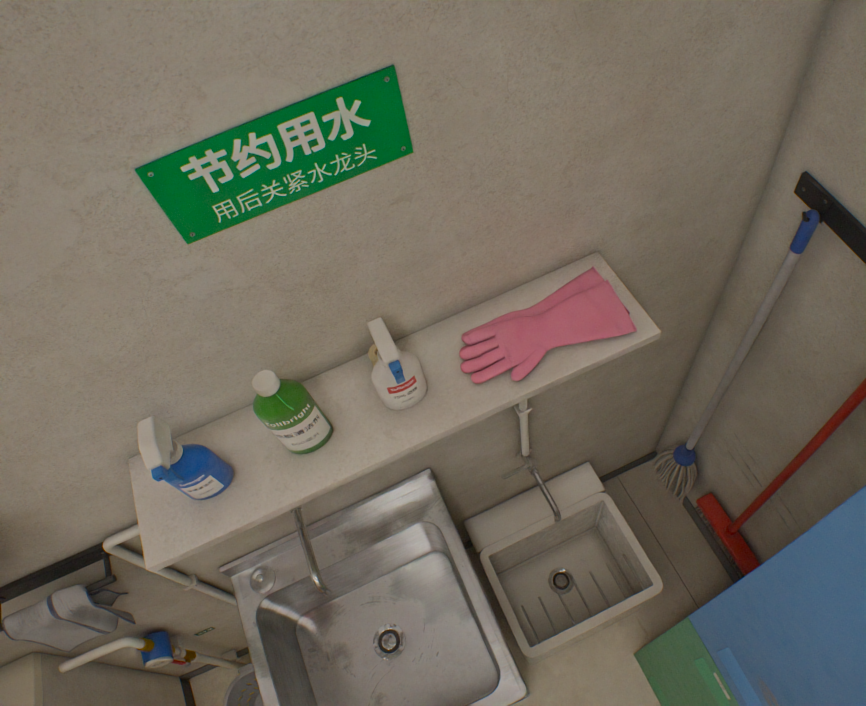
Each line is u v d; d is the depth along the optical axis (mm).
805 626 785
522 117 800
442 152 791
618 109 859
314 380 1053
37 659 1486
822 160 1010
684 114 923
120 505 1127
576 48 749
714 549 2183
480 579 2263
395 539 1587
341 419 1007
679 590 2151
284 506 944
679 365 1739
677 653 1474
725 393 1667
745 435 1657
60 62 523
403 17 631
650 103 875
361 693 1603
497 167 851
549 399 1556
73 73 536
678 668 1522
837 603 687
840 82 901
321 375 1056
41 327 743
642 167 981
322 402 1028
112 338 807
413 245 904
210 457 907
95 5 500
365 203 804
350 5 598
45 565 1183
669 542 2240
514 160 854
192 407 990
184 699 2100
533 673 2081
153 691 1934
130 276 743
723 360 1605
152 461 798
